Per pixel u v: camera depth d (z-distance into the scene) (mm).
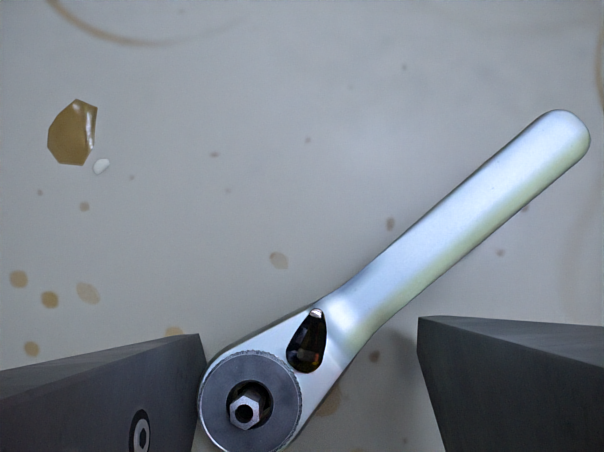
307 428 116
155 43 133
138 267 123
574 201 124
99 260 123
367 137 128
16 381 53
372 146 127
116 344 120
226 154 128
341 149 127
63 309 121
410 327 119
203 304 121
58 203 126
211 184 126
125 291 122
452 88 130
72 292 122
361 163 127
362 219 124
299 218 124
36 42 134
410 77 131
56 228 125
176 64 132
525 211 124
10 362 119
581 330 59
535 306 120
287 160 127
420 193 125
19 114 130
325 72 131
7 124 130
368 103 130
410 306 120
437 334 90
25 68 133
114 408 64
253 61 132
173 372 90
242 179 126
